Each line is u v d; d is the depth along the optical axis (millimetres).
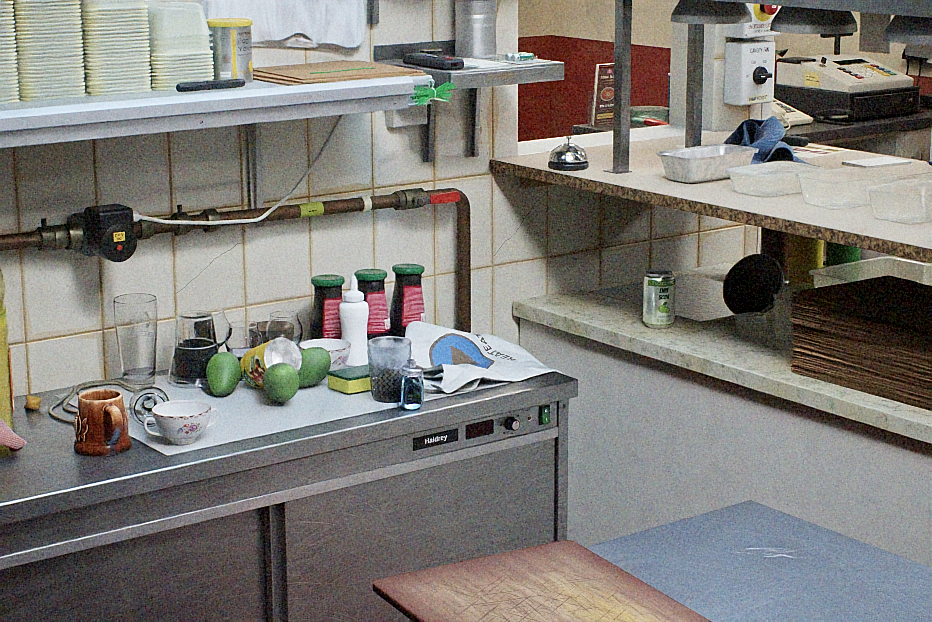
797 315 3398
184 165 3465
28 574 2875
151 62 3187
